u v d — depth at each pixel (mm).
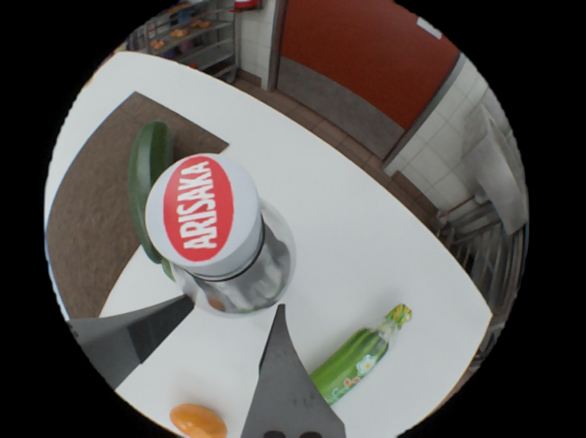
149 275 242
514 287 276
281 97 1411
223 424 154
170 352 211
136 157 218
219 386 204
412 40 533
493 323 313
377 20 553
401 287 272
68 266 210
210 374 209
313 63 1043
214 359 218
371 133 1194
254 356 226
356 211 303
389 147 1173
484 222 859
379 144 1213
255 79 1378
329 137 1322
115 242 244
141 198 206
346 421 194
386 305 262
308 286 262
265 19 845
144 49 791
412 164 1069
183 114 333
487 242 904
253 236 55
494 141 341
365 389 217
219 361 218
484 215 780
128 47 909
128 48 925
